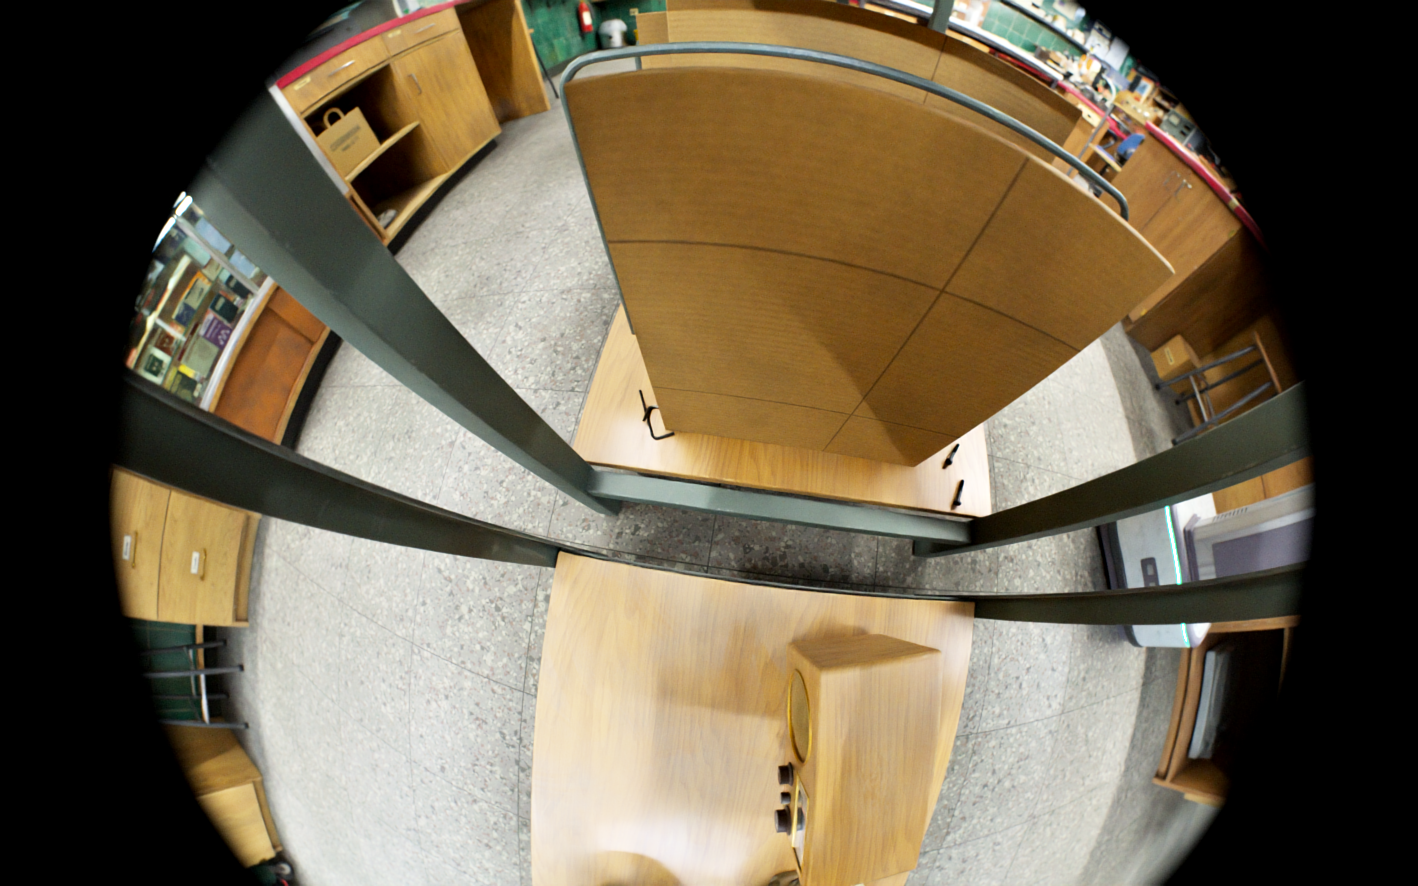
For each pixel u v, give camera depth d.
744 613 0.422
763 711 0.387
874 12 0.095
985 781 0.439
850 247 0.154
